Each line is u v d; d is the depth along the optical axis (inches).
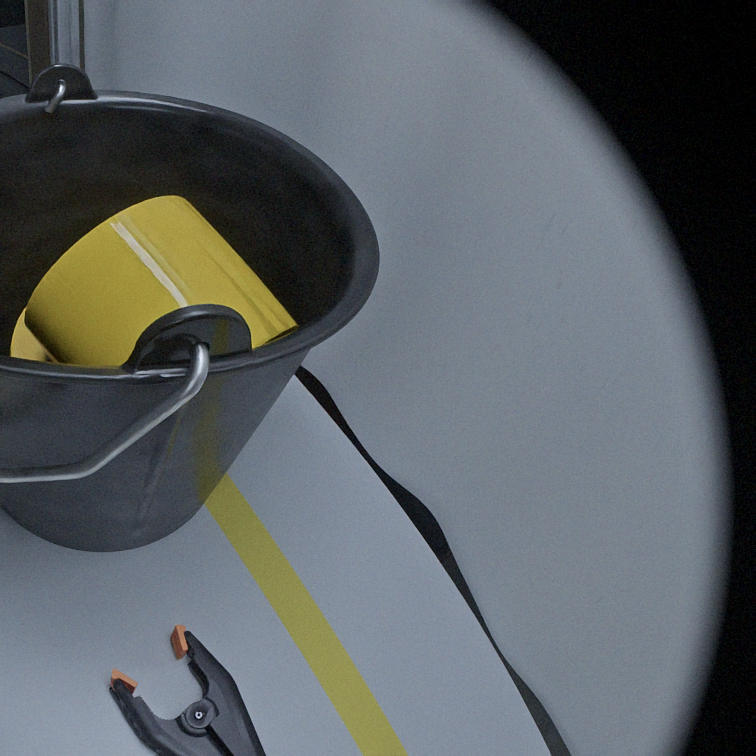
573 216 8.45
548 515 13.12
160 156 15.26
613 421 9.87
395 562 18.18
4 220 16.45
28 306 12.38
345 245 11.11
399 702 15.87
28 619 17.46
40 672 16.68
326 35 11.58
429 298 14.36
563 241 9.14
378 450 19.68
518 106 7.94
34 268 18.40
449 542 18.38
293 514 19.09
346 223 11.28
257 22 13.73
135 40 19.23
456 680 16.06
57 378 8.37
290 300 14.38
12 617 17.49
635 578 10.00
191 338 7.91
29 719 16.01
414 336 15.67
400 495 24.19
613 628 11.23
